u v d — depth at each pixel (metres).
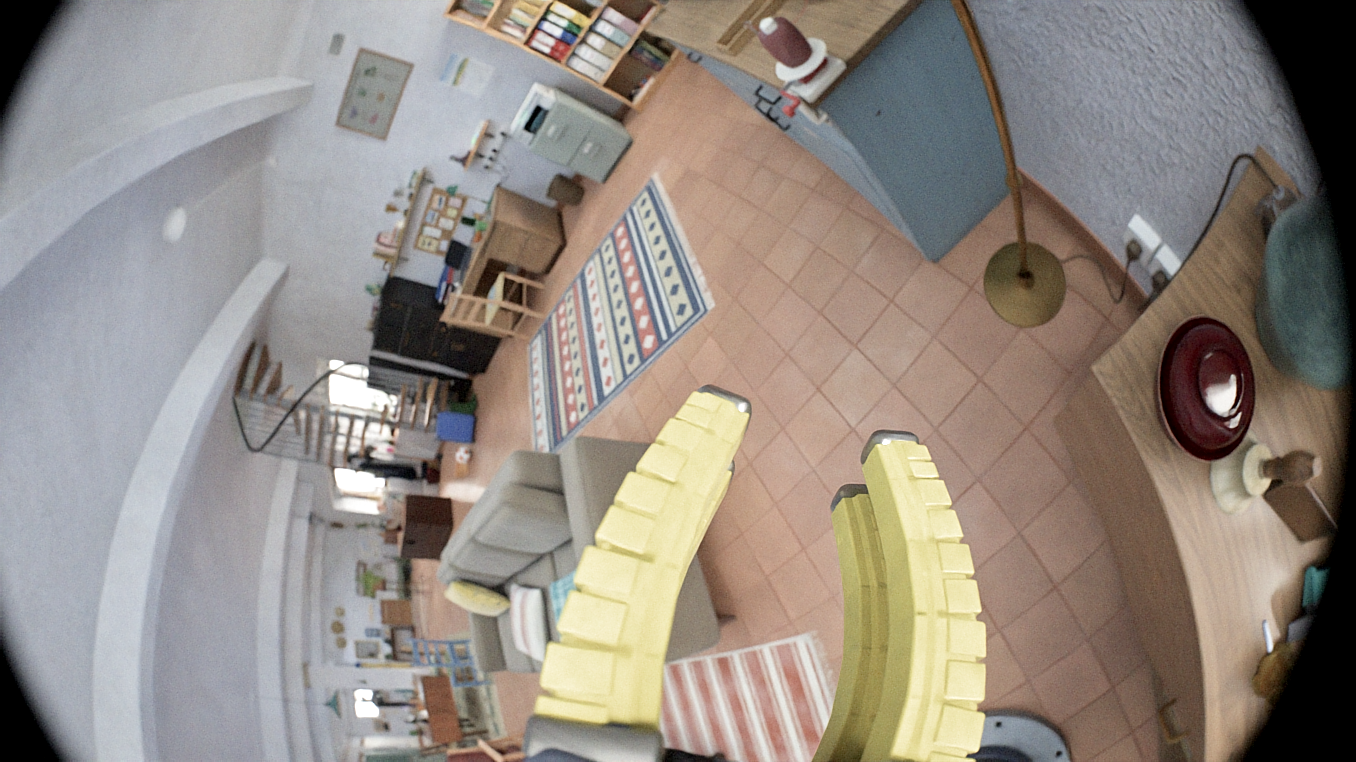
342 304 3.791
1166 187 0.212
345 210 2.962
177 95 0.636
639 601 0.075
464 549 1.670
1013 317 0.801
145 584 0.698
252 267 2.640
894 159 0.678
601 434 2.380
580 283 3.036
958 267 0.963
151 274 1.002
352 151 2.548
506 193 3.369
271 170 2.249
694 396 0.126
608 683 0.060
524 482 1.339
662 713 1.513
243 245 2.285
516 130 2.563
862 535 0.120
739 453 1.547
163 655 0.785
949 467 0.912
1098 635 0.414
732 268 1.764
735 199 1.823
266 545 3.843
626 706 0.057
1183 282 0.134
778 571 1.286
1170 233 0.256
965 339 0.930
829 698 0.977
